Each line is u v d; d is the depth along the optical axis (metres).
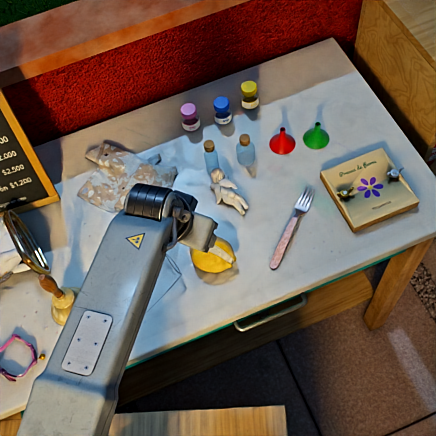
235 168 1.208
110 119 1.309
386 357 1.720
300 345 1.763
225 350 1.596
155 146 1.257
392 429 1.617
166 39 1.207
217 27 1.234
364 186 1.129
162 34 1.191
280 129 1.185
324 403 1.670
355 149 1.203
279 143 1.204
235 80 1.333
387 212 1.095
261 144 1.233
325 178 1.147
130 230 0.614
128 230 0.614
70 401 0.508
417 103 1.249
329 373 1.712
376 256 1.078
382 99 1.402
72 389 0.511
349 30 1.412
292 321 1.620
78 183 1.227
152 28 1.152
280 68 1.339
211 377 1.739
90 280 0.580
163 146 1.255
